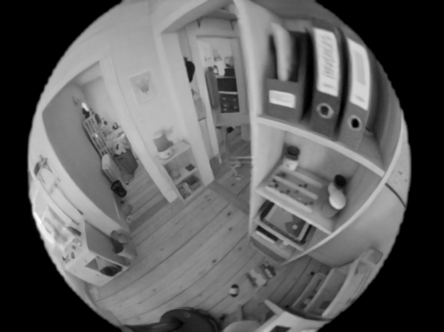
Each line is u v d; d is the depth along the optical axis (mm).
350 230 531
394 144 87
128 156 2410
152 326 281
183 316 591
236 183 1997
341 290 232
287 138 613
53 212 501
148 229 1594
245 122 1439
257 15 184
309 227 666
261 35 233
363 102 133
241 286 968
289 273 955
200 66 1333
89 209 991
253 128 401
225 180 2076
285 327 214
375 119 214
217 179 2117
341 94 297
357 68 97
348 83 154
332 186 452
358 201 255
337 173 478
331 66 148
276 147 589
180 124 1438
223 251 1298
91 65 523
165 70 1005
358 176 329
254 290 908
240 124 1409
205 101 1630
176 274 1126
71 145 1028
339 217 368
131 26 541
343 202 341
